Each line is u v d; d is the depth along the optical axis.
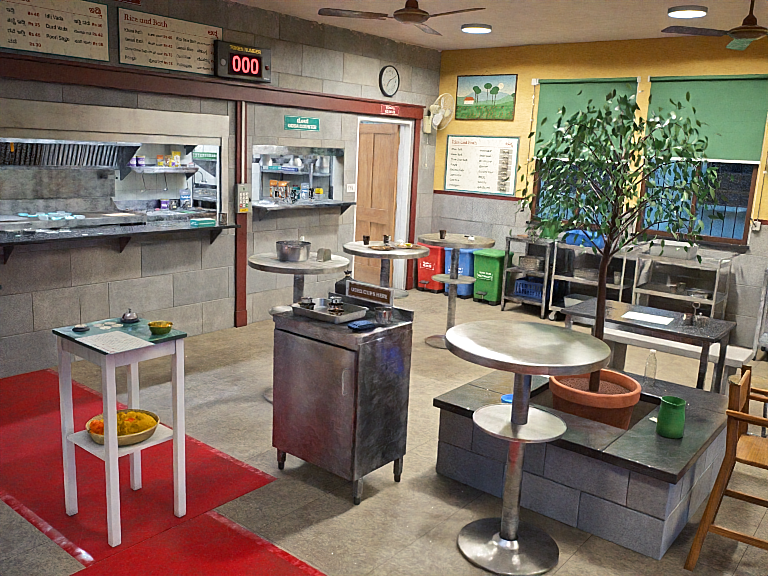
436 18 6.510
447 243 5.959
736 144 6.655
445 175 8.799
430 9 6.100
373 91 7.734
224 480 3.682
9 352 5.065
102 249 5.504
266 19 6.406
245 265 6.648
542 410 3.199
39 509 3.317
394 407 3.603
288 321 3.557
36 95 4.921
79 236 5.143
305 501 3.513
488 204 8.475
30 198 7.808
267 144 6.659
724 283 6.900
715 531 3.007
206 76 5.999
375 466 3.555
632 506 3.176
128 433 3.082
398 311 3.642
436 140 8.837
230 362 5.641
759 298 6.718
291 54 6.711
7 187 7.596
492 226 8.481
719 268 6.379
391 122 8.089
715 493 2.998
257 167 10.332
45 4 4.854
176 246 6.041
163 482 3.630
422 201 8.808
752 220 6.604
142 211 8.585
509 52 8.044
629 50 7.192
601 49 7.372
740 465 4.164
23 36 4.775
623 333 5.359
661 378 5.743
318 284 7.541
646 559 3.144
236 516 3.344
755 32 4.379
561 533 3.327
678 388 4.132
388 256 5.203
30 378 5.057
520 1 5.607
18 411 4.456
